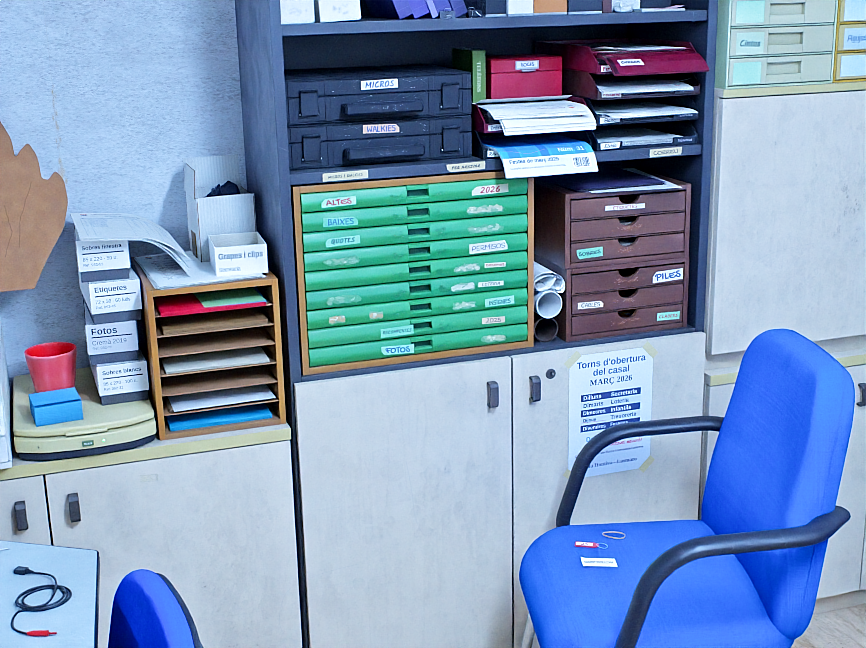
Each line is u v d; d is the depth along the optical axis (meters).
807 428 2.158
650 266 2.717
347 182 2.430
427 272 2.535
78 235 2.415
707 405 2.827
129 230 2.436
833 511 2.159
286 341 2.478
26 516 2.334
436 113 2.492
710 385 2.801
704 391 2.829
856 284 2.867
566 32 2.874
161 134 2.651
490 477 2.676
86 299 2.475
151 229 2.506
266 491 2.509
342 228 2.449
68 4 2.521
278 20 2.285
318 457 2.527
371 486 2.585
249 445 2.473
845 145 2.754
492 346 2.626
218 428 2.465
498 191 2.531
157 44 2.599
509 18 2.439
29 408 2.448
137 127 2.631
